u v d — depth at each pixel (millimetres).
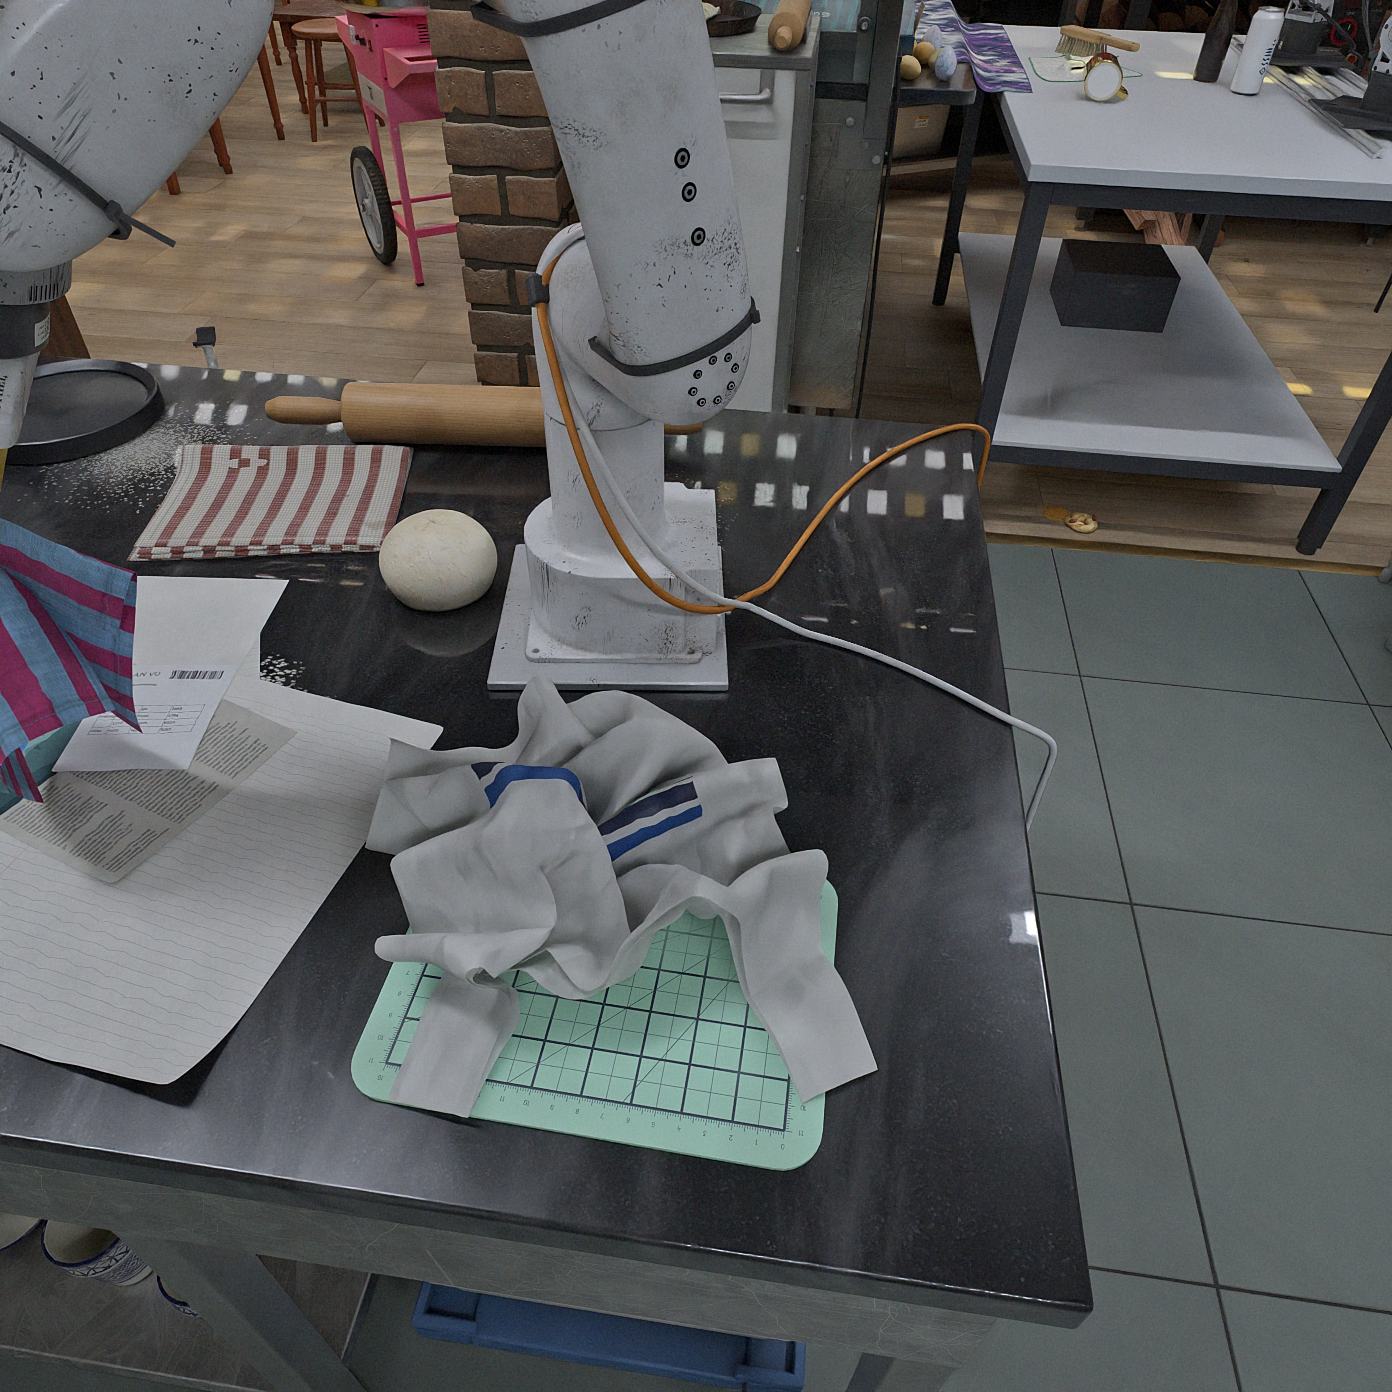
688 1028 523
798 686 724
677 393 525
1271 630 2163
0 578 528
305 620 772
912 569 833
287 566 823
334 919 573
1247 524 2469
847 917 579
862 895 590
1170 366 2588
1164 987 1521
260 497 889
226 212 4059
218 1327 761
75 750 663
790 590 809
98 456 948
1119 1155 1335
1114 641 2127
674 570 656
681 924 570
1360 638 2147
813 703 711
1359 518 2496
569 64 402
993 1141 485
